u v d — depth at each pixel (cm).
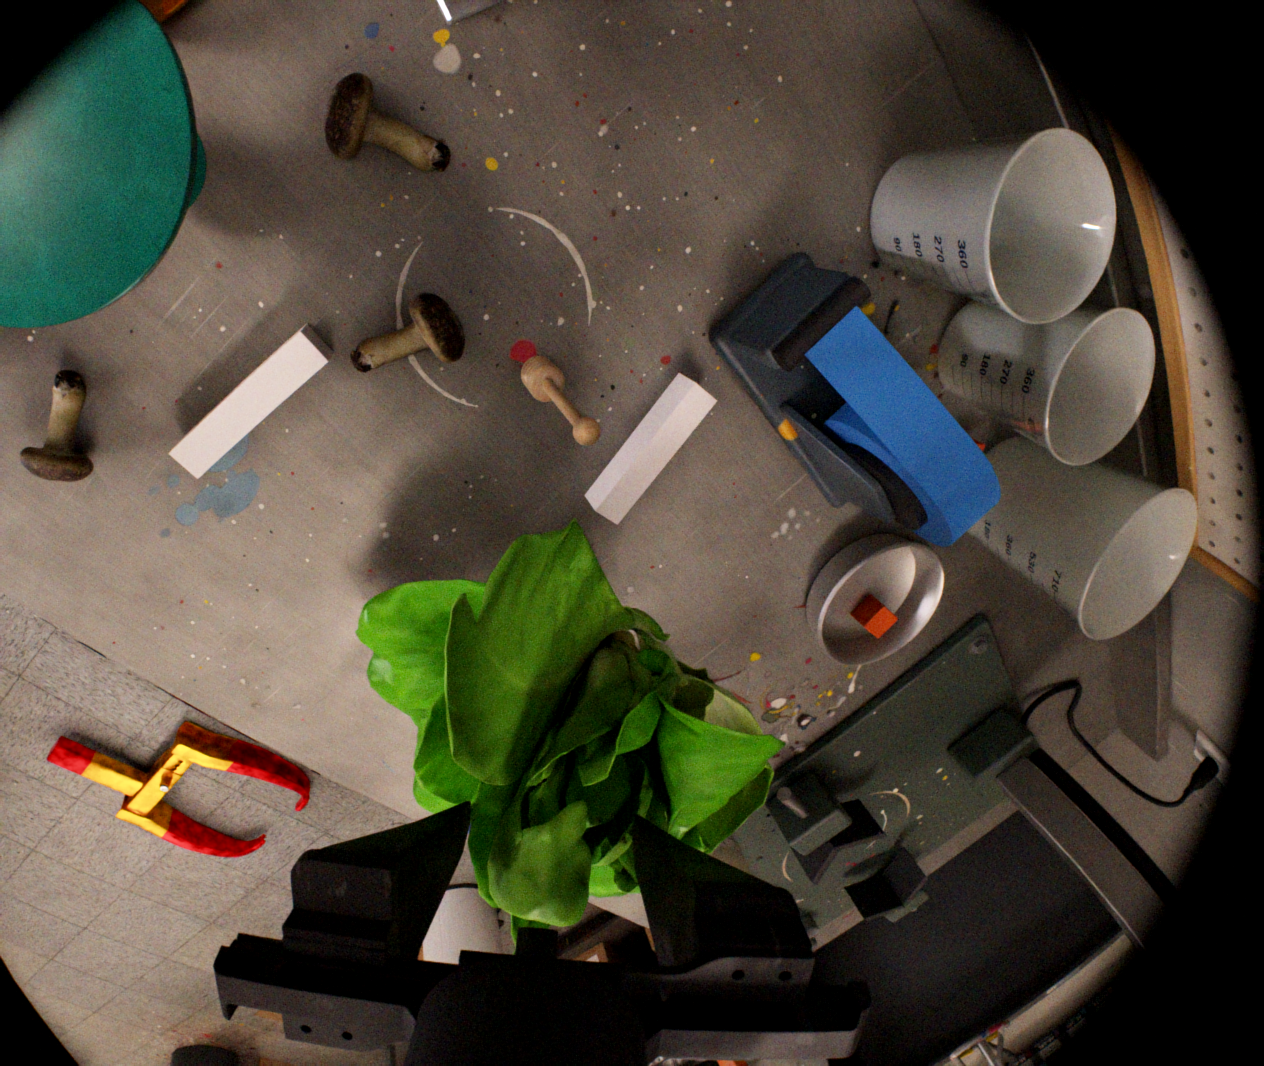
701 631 48.5
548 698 25.0
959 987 178.1
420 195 29.6
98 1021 207.9
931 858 81.0
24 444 30.7
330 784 167.1
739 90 30.1
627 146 30.5
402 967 15.7
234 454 33.8
